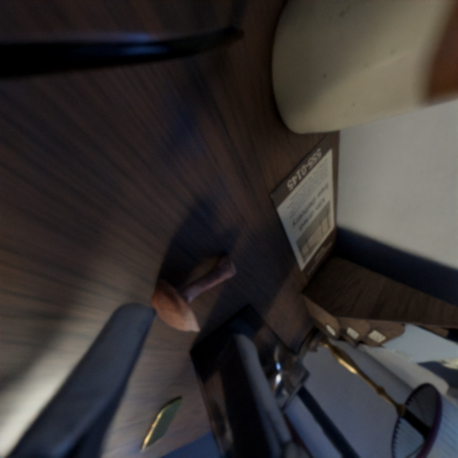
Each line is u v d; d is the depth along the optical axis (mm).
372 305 204
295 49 67
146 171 66
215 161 83
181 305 69
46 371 71
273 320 227
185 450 818
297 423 712
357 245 274
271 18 74
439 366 364
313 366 817
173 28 55
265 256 149
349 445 241
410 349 258
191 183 80
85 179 56
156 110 61
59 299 64
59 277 61
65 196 54
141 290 84
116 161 59
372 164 168
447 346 186
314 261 239
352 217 239
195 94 67
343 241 294
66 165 52
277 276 181
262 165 105
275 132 101
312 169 142
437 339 188
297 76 72
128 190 65
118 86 52
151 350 104
